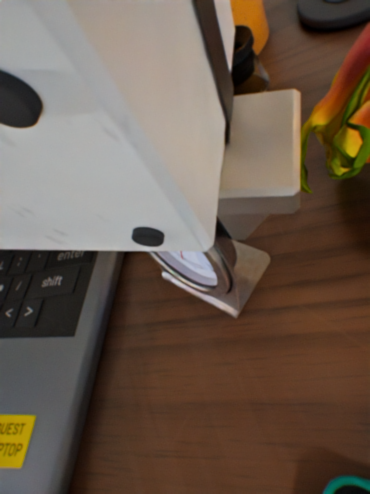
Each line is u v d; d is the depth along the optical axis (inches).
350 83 4.62
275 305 5.84
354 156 4.74
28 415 6.42
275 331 5.62
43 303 7.86
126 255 8.15
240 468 4.85
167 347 6.38
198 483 5.00
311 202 6.55
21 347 7.47
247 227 4.31
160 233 2.37
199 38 2.26
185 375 5.94
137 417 5.95
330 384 4.87
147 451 5.57
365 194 6.11
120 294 7.60
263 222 6.82
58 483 5.56
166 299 6.95
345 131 4.62
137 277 7.62
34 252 9.02
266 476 4.66
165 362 6.24
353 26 8.59
